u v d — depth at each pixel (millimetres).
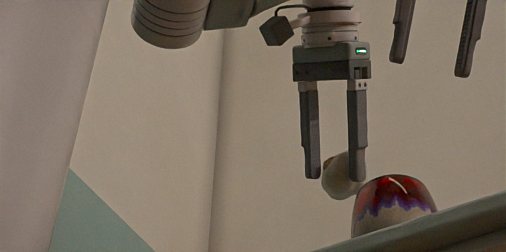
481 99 1339
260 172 1494
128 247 1212
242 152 1555
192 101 1582
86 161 1192
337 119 1482
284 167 1471
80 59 283
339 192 916
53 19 277
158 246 1291
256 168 1507
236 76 1722
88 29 295
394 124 1402
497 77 1353
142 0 776
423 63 1463
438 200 1252
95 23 302
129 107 1357
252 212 1438
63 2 286
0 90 242
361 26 1619
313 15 889
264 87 1650
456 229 677
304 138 943
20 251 222
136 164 1315
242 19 822
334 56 891
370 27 1603
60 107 262
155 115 1428
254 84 1673
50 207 243
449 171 1277
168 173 1400
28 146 241
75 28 285
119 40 1403
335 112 1496
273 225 1393
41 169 242
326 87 1554
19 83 249
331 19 883
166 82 1509
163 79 1503
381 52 1539
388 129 1402
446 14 1516
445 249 687
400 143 1367
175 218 1369
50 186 244
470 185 1240
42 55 264
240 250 1394
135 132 1347
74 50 280
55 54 270
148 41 799
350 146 898
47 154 247
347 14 887
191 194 1449
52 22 276
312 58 912
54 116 257
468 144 1293
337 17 884
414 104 1409
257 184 1478
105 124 1272
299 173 1442
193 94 1596
